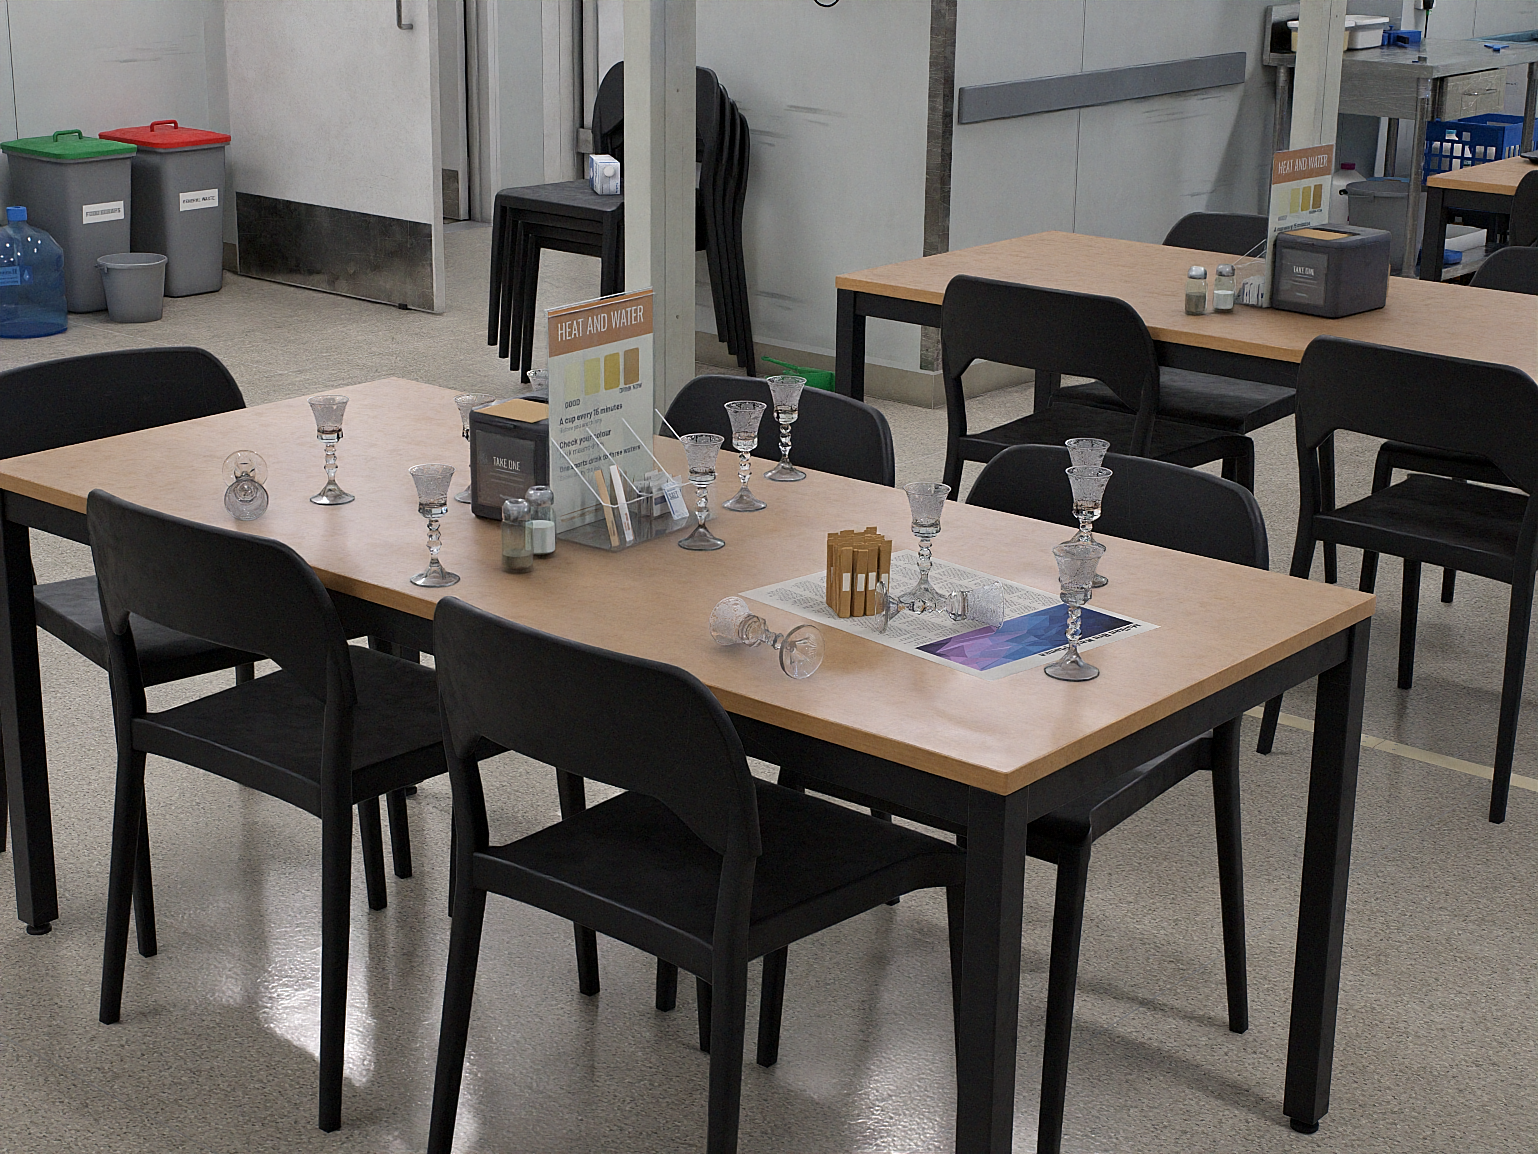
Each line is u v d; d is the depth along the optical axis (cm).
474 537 327.6
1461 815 432.4
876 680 275.8
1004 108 712.9
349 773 317.5
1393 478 650.5
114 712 365.8
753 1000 362.3
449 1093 307.3
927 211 705.2
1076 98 739.8
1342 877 317.8
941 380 719.9
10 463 361.1
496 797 435.0
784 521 336.7
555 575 311.9
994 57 708.2
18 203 840.7
